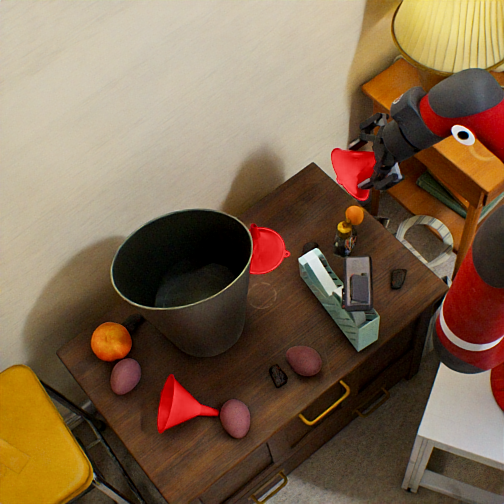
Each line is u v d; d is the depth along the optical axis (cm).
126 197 168.2
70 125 142.3
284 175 205.7
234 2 147.9
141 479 215.5
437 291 171.9
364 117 212.1
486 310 109.2
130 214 173.4
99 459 219.3
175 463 160.0
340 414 196.8
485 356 127.0
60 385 205.1
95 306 189.9
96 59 135.3
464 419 161.2
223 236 158.3
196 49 150.2
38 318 177.7
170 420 156.1
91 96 140.7
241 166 189.3
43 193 150.2
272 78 172.7
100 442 221.6
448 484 193.2
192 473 158.7
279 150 195.5
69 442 155.7
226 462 159.1
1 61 122.4
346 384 165.1
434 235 241.6
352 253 178.4
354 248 179.0
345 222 170.1
